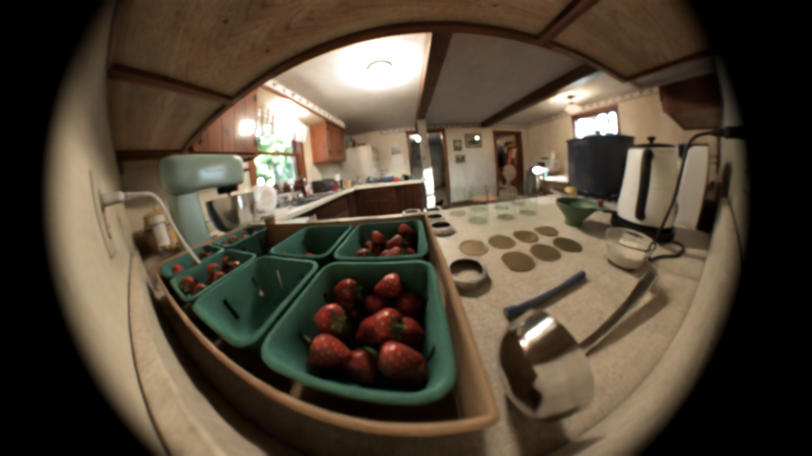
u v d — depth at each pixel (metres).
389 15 0.158
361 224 0.306
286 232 0.346
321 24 0.151
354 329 0.137
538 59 0.776
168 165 0.146
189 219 0.206
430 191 2.786
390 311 0.097
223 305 0.093
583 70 0.593
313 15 0.128
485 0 0.110
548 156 2.546
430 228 0.235
